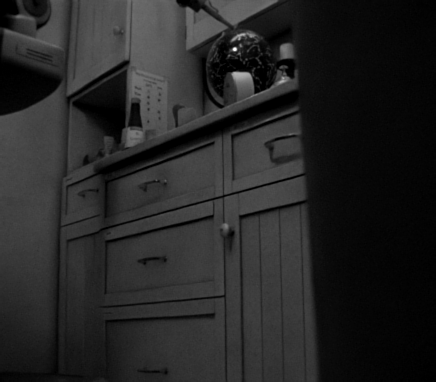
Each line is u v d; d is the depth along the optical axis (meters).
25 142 2.335
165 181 1.741
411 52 0.305
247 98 1.487
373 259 0.329
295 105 1.406
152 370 1.635
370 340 0.329
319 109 0.400
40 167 2.362
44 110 2.410
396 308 0.308
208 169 1.616
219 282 1.521
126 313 1.803
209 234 1.581
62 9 2.533
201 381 1.536
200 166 1.641
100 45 2.317
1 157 2.260
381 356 0.318
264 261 1.427
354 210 0.349
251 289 1.447
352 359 0.348
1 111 1.540
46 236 2.334
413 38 0.304
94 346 2.089
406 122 0.307
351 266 0.351
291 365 1.328
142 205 1.819
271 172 1.436
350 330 0.351
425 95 0.296
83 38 2.433
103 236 1.946
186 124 1.652
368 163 0.335
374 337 0.325
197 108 2.340
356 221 0.346
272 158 1.449
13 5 1.374
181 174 1.698
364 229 0.338
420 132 0.298
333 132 0.376
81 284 2.200
